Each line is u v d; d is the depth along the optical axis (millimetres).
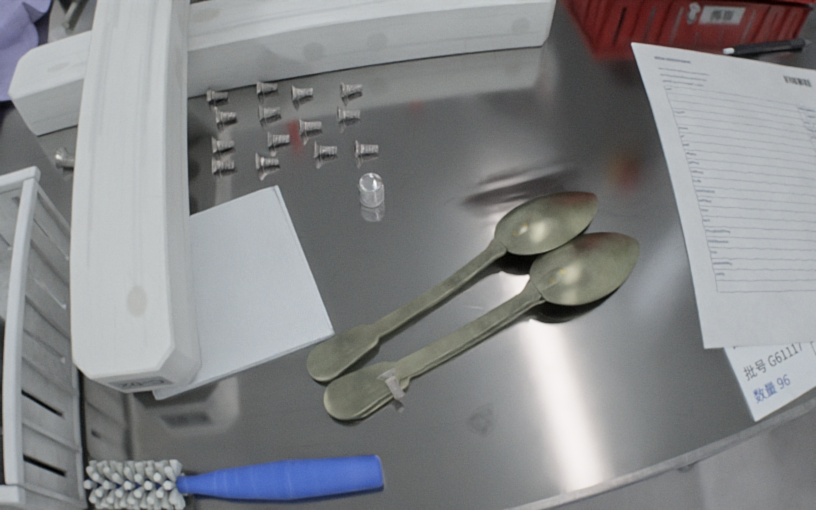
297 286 362
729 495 1009
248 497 287
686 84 463
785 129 443
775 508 982
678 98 454
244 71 441
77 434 306
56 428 286
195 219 387
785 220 394
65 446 288
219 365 335
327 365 336
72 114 427
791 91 469
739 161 422
